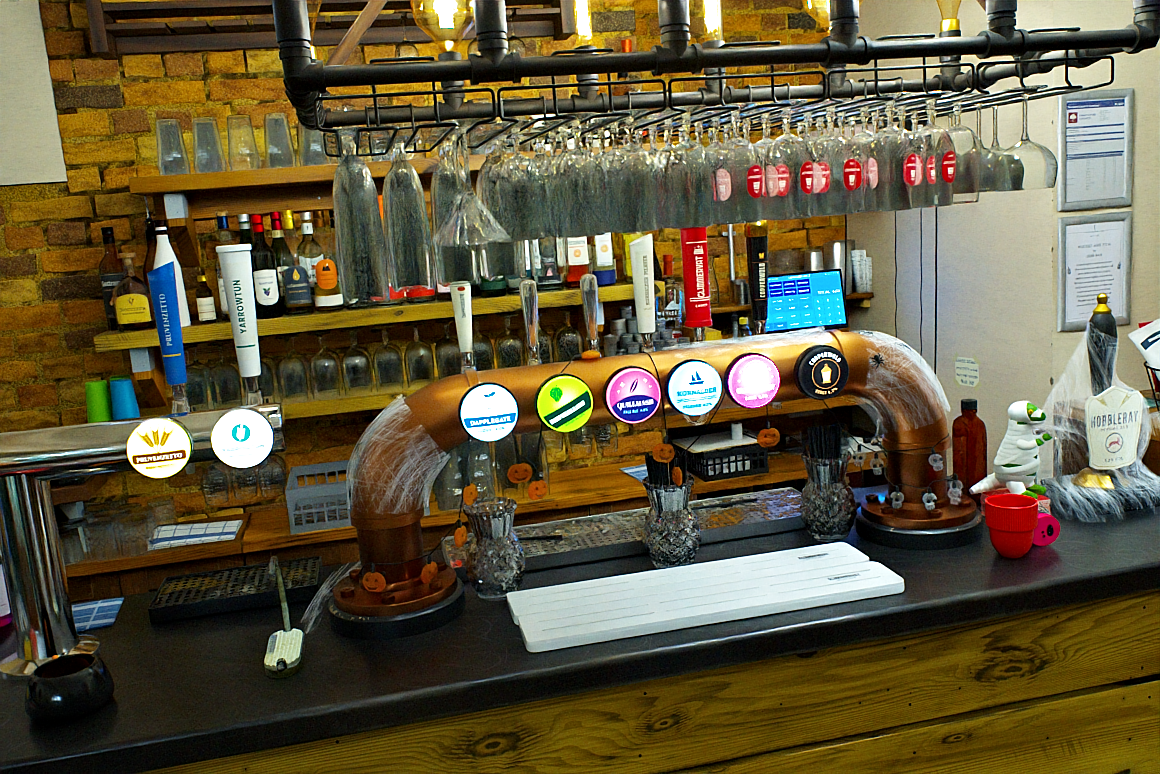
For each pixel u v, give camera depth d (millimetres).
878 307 3880
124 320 2786
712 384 1691
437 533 2987
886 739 1669
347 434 3181
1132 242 2933
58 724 1408
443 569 1748
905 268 3657
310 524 2888
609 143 3231
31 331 2938
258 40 2930
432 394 1642
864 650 1630
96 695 1430
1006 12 1475
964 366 3363
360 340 3118
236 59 2945
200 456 1603
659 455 1708
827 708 1632
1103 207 2883
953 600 1597
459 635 1602
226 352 3036
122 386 2807
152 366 2879
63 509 2901
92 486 2869
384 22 2941
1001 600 1614
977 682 1689
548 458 3340
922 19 3377
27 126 2850
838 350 1750
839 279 3740
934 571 1712
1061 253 2872
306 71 1276
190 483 3100
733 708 1593
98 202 2922
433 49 3061
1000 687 1701
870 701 1648
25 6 2803
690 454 3636
